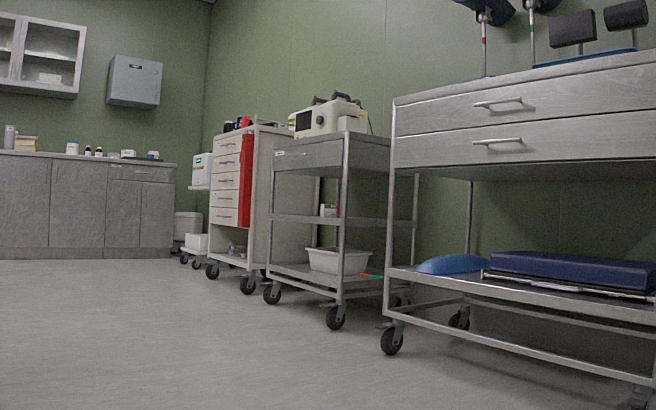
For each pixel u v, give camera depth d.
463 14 1.918
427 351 1.567
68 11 3.618
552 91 1.053
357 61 2.526
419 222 2.116
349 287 1.806
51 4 3.518
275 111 3.275
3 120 3.356
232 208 2.608
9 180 2.964
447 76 1.996
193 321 1.813
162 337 1.554
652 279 1.010
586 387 1.188
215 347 1.494
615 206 1.380
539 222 1.618
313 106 2.198
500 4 1.640
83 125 3.791
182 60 4.344
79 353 1.289
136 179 3.581
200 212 4.440
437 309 2.001
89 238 3.359
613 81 0.922
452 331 1.293
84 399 0.979
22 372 1.077
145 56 4.107
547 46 1.588
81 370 1.156
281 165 2.167
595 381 1.232
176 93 4.329
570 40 1.294
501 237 1.752
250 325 1.817
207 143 4.362
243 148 2.405
